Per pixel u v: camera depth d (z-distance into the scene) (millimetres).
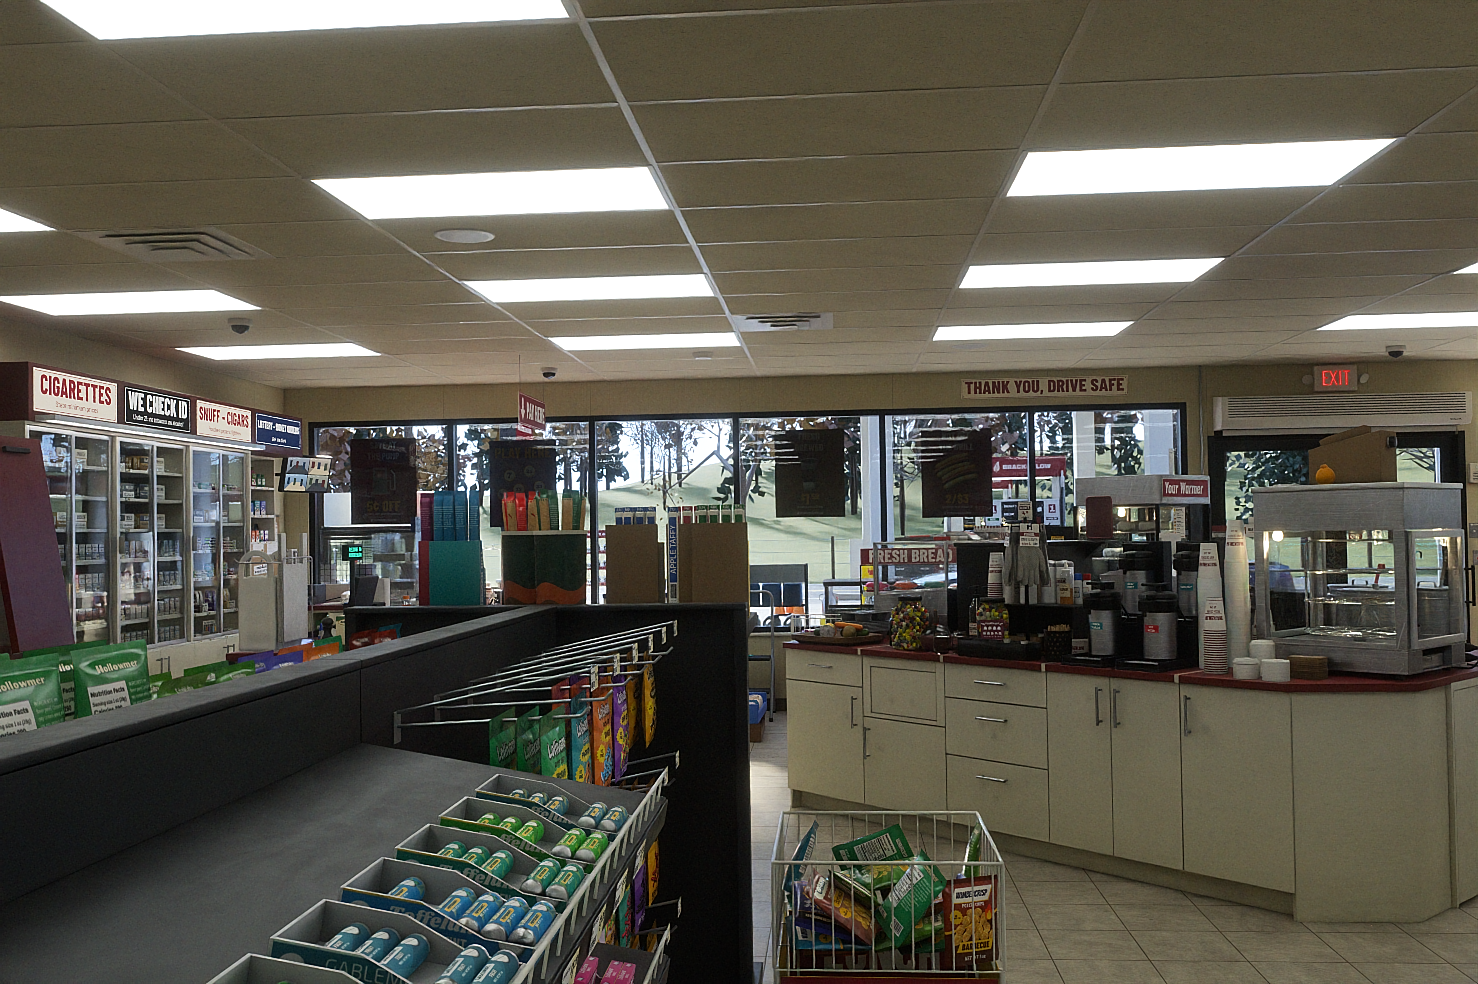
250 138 3969
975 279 6391
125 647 1543
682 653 2733
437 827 1151
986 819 5693
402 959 856
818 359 9330
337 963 828
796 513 10358
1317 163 4417
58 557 6417
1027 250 5753
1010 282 6484
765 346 8629
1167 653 5162
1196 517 7164
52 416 6551
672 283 6374
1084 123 3948
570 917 1063
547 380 10353
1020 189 4698
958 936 2582
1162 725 5037
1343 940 4424
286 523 10610
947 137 4069
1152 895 4995
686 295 6704
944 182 4598
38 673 1372
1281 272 6350
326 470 10408
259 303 6761
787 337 8241
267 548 10248
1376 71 3525
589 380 10397
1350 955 4270
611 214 4986
